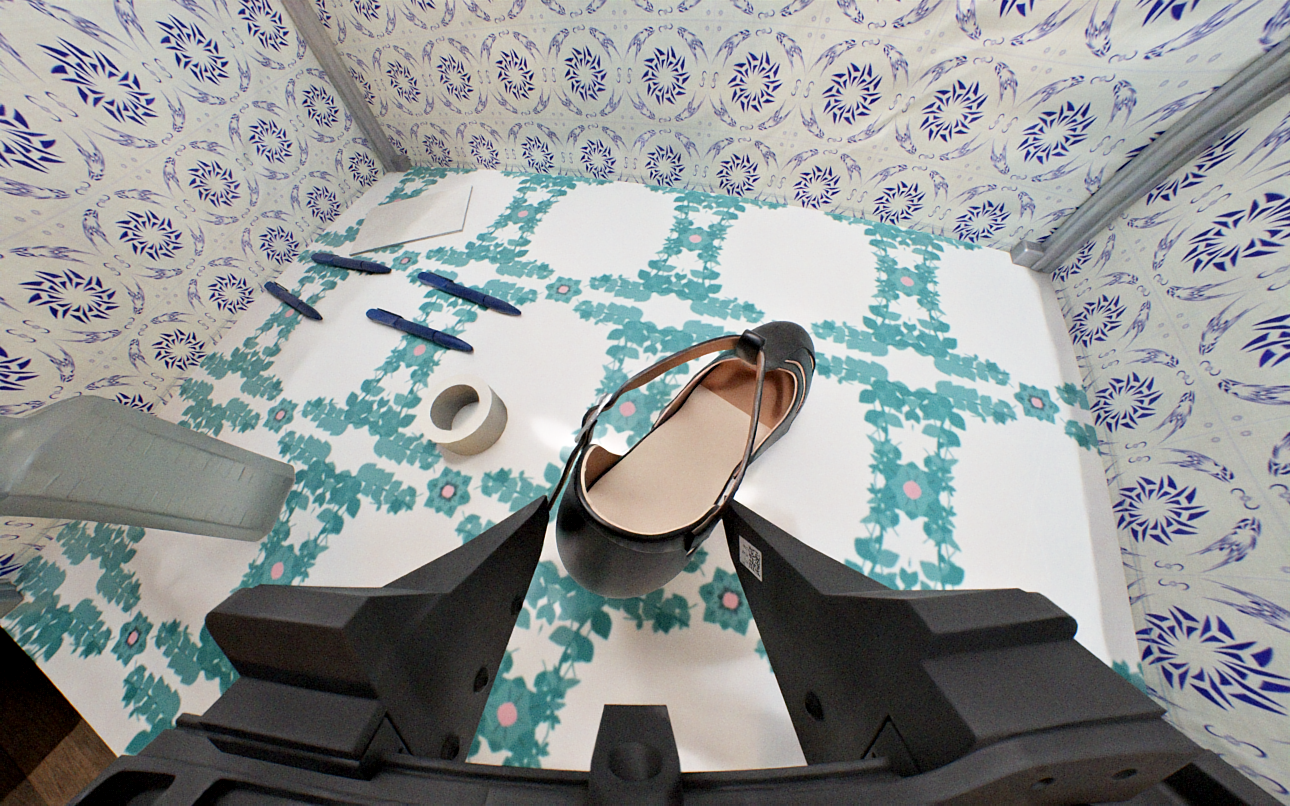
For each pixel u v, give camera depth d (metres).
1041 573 0.178
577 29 0.263
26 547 0.224
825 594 0.064
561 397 0.258
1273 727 0.115
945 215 0.294
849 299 0.281
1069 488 0.198
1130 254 0.209
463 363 0.280
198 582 0.211
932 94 0.224
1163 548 0.157
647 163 0.355
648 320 0.285
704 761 0.157
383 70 0.336
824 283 0.291
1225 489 0.140
